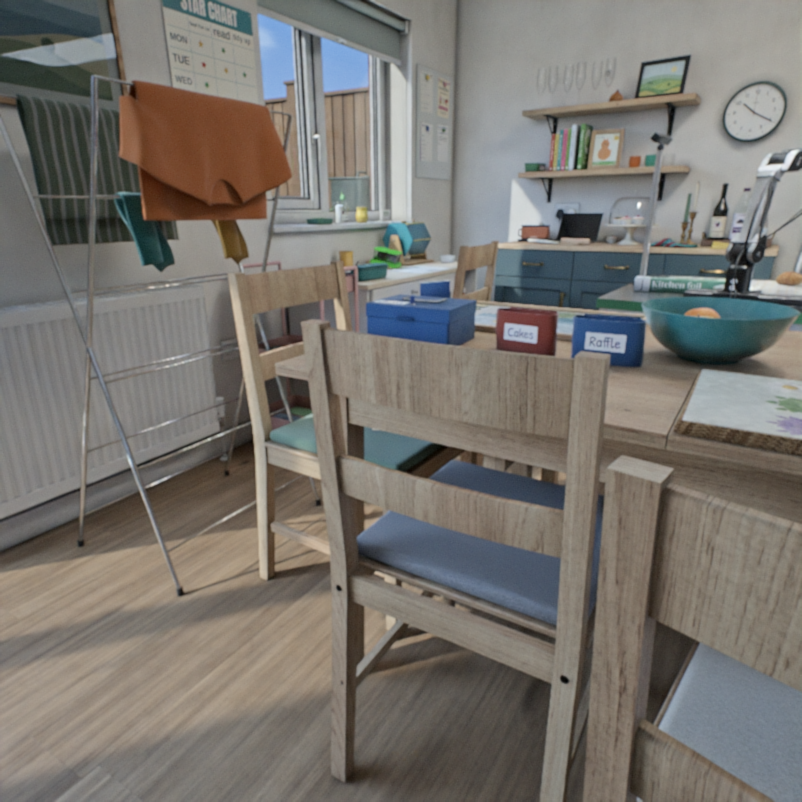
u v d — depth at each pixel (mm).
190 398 2253
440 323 1271
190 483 2288
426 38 3398
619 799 459
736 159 3089
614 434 802
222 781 1114
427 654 1414
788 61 2884
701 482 811
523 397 688
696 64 3073
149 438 2128
